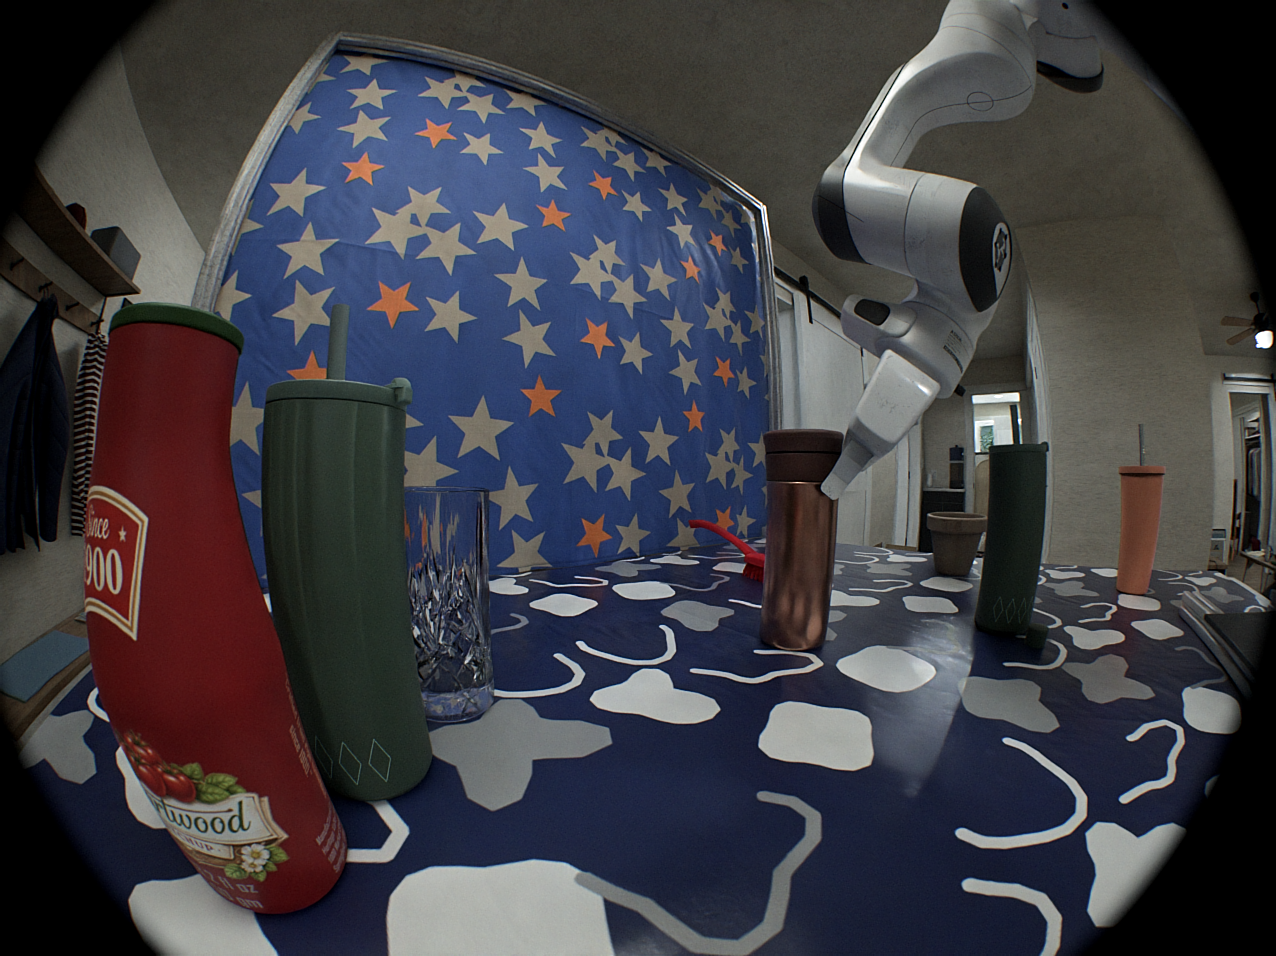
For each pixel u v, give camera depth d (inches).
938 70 5.76
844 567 24.40
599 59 34.07
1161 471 7.19
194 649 2.20
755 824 5.11
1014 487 10.38
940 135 34.43
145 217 24.35
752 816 5.33
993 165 34.62
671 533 31.62
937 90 6.50
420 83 17.42
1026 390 113.55
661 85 38.85
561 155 24.97
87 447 21.68
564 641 13.92
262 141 11.23
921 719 7.17
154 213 26.63
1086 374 40.15
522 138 22.76
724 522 35.53
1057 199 32.18
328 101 13.88
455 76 18.93
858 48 24.83
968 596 15.37
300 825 2.64
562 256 25.41
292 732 3.29
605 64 35.03
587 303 26.54
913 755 5.95
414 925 2.52
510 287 23.09
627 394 29.07
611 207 27.76
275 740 2.87
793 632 12.45
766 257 38.48
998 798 3.59
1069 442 44.84
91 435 22.37
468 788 5.94
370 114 15.88
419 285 19.85
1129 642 5.47
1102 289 32.88
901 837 3.83
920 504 151.00
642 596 19.77
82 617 15.57
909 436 153.93
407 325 19.70
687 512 32.58
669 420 31.43
